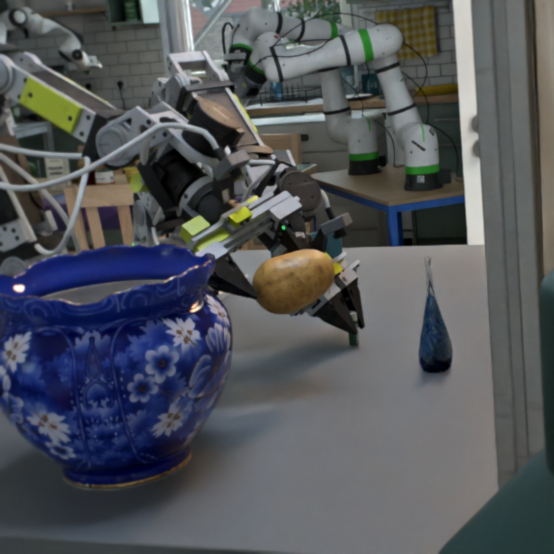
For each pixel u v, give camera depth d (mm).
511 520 240
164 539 958
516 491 247
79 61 6320
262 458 1123
